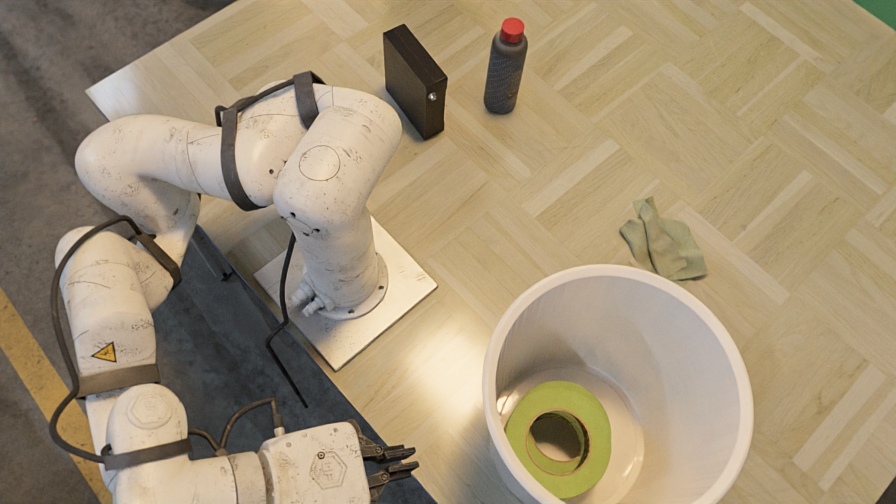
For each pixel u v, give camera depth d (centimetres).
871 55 125.4
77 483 158.8
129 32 215.4
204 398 168.6
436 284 100.7
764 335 101.0
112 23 216.7
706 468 71.6
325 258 82.3
